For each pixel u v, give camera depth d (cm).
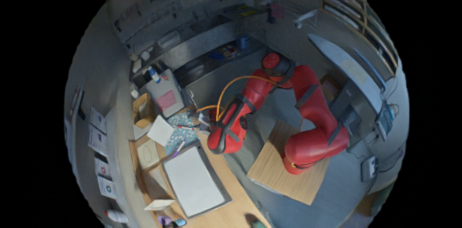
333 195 117.6
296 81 46.3
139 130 99.2
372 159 100.8
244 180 149.5
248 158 161.8
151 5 112.9
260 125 180.1
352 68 96.3
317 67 177.7
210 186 70.6
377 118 75.4
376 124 75.4
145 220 48.5
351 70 95.2
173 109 103.8
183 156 81.1
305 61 194.6
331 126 37.6
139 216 46.4
